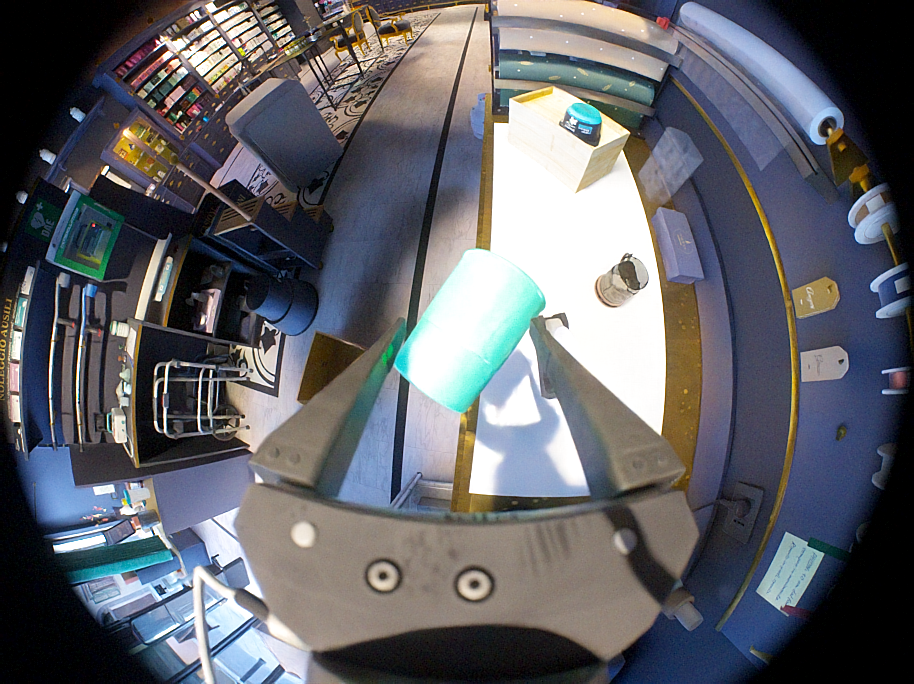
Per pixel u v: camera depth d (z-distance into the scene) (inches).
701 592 6.20
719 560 6.66
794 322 5.97
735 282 12.11
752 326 10.33
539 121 16.57
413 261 61.11
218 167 96.54
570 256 19.20
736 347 12.04
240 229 44.99
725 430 11.39
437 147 68.81
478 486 16.74
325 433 2.85
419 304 58.70
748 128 5.91
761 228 8.37
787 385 6.45
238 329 60.84
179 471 29.72
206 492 35.84
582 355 17.63
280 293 50.53
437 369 5.81
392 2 120.37
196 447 41.01
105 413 18.63
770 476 5.90
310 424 2.96
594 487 2.52
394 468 52.11
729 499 8.86
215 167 95.54
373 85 86.99
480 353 5.90
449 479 50.23
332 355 58.19
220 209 40.48
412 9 134.83
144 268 31.00
